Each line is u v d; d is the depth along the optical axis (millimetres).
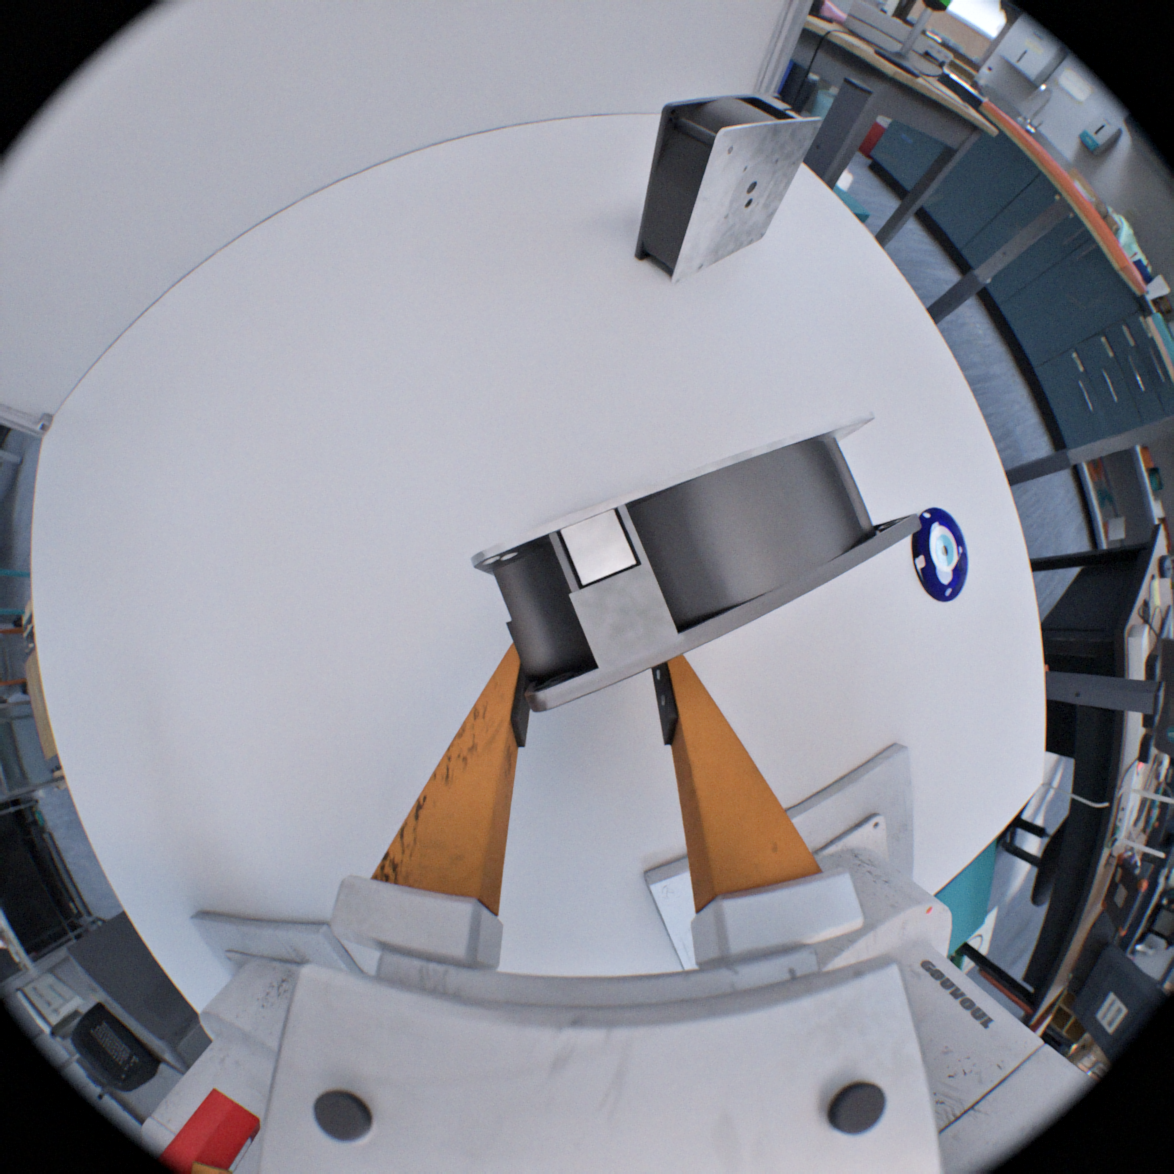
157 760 183
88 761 175
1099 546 1017
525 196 225
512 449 208
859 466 215
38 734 640
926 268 1154
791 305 223
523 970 184
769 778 199
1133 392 510
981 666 209
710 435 212
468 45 129
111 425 201
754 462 86
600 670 81
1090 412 796
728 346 217
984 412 1092
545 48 149
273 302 213
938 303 609
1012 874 942
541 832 194
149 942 157
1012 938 902
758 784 67
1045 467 510
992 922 914
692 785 70
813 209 236
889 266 234
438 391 209
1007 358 1140
